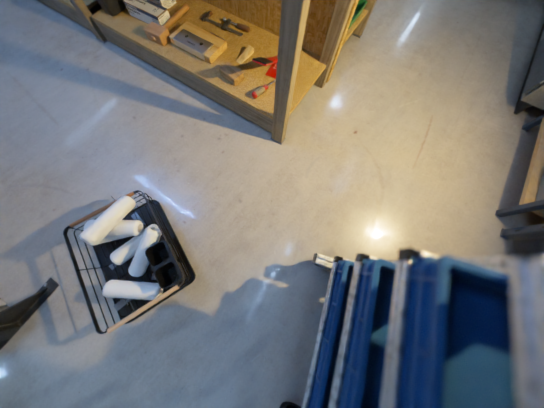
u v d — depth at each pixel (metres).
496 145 1.221
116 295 0.848
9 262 0.977
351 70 1.389
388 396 0.307
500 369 0.318
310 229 1.047
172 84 1.328
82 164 1.142
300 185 1.122
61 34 1.454
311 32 1.127
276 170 1.148
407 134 1.236
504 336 0.332
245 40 1.238
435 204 1.100
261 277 0.973
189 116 1.253
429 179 1.145
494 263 0.378
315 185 1.123
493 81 1.378
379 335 0.490
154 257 0.891
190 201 1.084
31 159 1.146
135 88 1.314
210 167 1.148
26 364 0.853
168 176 1.127
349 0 0.889
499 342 0.329
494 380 0.313
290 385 0.845
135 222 0.884
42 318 0.906
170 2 1.303
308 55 1.207
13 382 0.834
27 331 0.890
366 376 0.464
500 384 0.312
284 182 1.126
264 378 0.851
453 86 1.359
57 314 0.912
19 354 0.864
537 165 1.047
